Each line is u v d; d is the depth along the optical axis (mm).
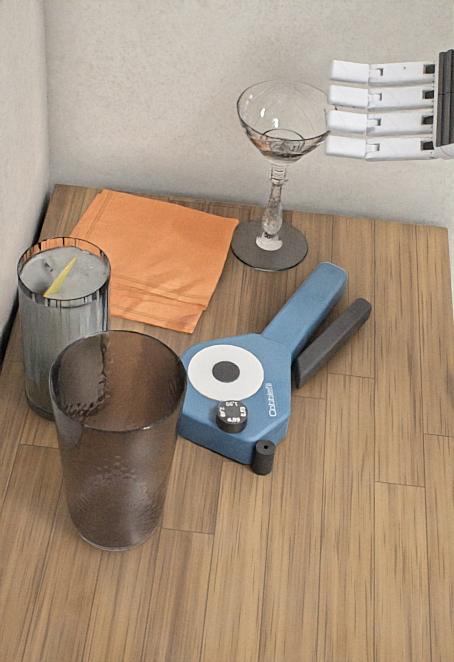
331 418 1039
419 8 1078
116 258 1154
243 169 1225
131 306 1113
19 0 1000
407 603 917
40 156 1184
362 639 893
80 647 872
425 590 926
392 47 1108
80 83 1168
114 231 1180
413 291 1157
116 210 1202
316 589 920
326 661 878
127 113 1188
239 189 1244
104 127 1203
